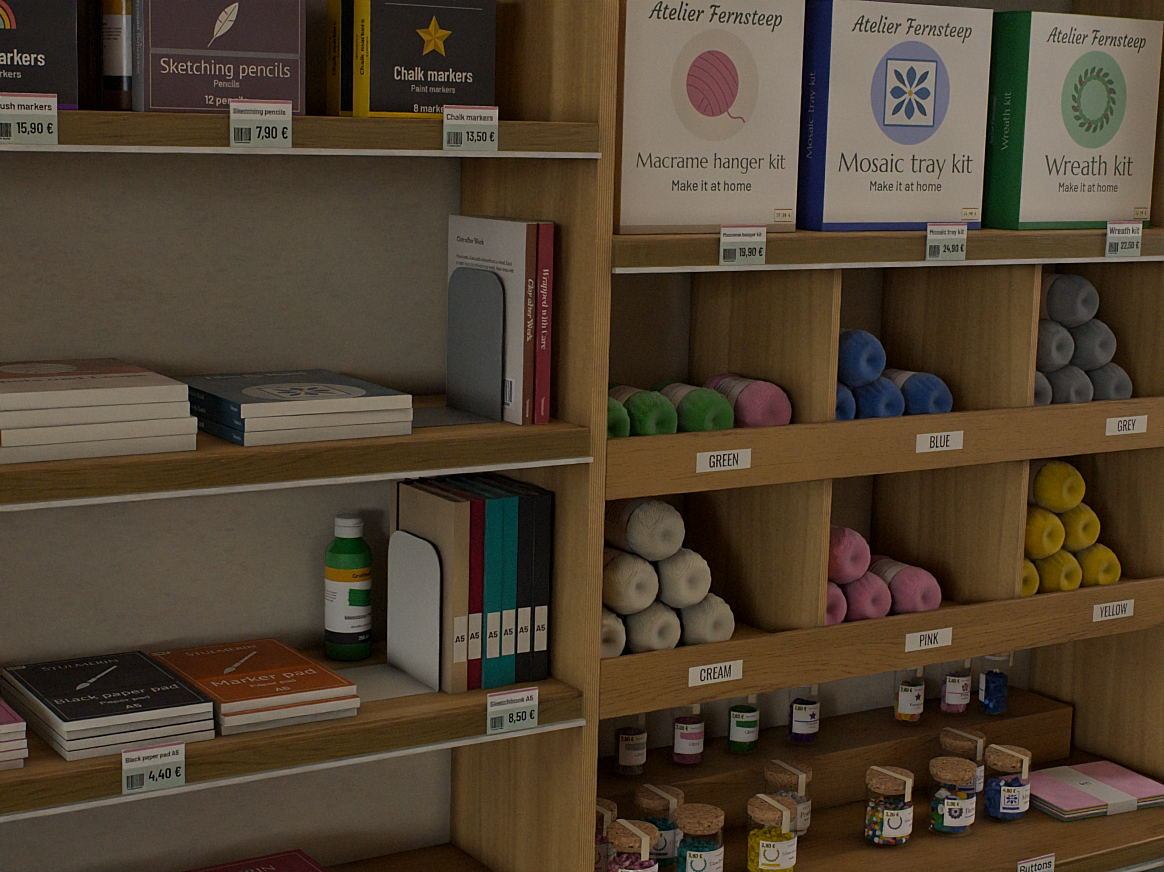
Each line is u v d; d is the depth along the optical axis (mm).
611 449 2118
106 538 2136
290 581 2262
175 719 1928
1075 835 2510
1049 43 2454
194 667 2080
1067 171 2506
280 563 2252
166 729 1922
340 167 2219
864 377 2348
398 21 1994
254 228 2175
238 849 2277
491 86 2068
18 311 2049
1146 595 2612
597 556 2129
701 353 2491
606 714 2167
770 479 2241
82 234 2073
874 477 2710
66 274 2070
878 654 2370
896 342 2655
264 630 2254
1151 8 2663
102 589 2142
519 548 2143
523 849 2277
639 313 2466
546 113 2133
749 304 2400
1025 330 2451
